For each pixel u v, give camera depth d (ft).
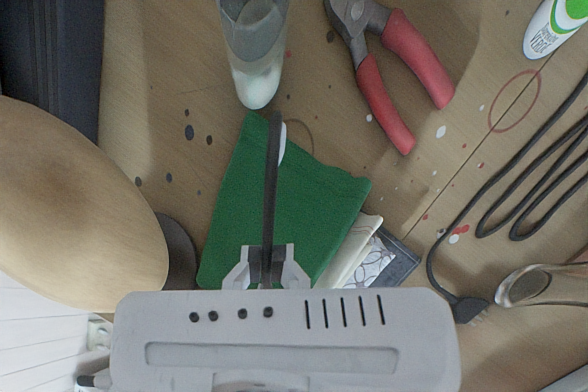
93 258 0.462
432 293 0.306
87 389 2.995
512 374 1.038
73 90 0.667
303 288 0.364
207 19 0.641
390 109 0.648
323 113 0.700
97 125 0.776
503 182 0.714
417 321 0.299
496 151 0.682
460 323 0.931
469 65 0.608
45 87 0.646
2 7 0.577
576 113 0.620
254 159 0.730
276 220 0.794
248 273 0.422
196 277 0.982
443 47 0.600
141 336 0.351
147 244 0.562
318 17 0.608
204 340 0.335
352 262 0.807
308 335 0.315
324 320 0.317
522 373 1.028
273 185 0.322
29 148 0.351
